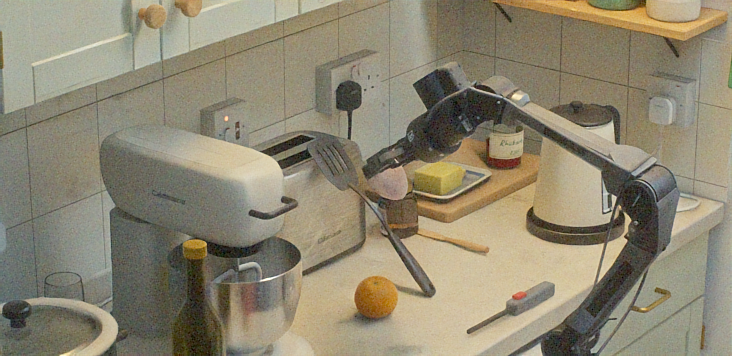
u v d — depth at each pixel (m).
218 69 3.285
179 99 3.223
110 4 2.577
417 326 3.066
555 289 3.200
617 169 2.696
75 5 2.524
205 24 2.730
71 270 3.102
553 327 3.202
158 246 2.901
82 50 2.544
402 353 2.972
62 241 3.071
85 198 3.092
